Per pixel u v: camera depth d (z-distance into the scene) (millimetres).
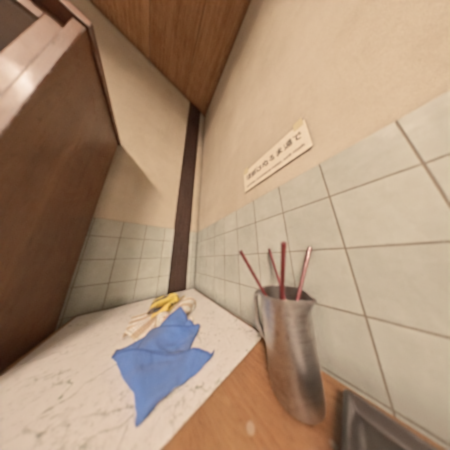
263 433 113
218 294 460
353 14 211
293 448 103
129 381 154
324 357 177
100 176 451
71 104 270
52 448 106
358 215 169
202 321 322
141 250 544
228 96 690
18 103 181
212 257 550
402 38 158
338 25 231
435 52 135
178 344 234
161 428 118
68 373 179
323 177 215
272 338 153
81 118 307
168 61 809
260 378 166
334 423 117
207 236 637
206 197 753
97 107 362
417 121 138
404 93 151
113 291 448
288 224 260
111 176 521
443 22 133
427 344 114
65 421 124
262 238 316
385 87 166
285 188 279
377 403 133
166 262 613
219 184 612
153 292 543
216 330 280
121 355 195
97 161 414
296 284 227
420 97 140
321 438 108
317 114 242
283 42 359
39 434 115
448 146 120
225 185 552
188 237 737
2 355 211
